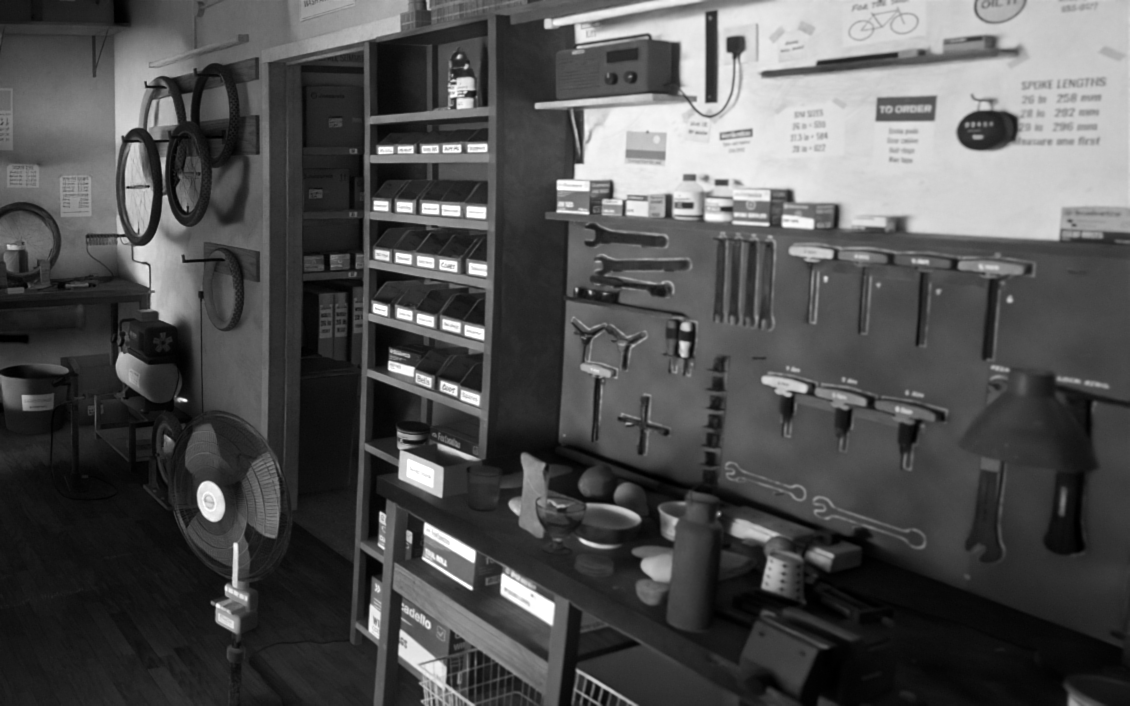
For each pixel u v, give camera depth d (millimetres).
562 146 2355
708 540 1384
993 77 1406
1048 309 1334
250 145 4239
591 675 2315
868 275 1600
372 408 2939
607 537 1727
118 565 3731
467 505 2042
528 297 2362
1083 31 1296
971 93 1437
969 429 1122
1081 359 1299
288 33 3886
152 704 2705
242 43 4302
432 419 3002
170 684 2816
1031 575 1363
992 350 1407
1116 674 1180
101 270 6256
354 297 5920
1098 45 1281
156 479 4615
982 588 1426
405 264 2726
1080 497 1305
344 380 4473
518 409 2384
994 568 1409
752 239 1843
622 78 2055
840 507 1658
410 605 2704
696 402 1991
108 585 3547
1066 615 1325
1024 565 1371
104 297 5615
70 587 3536
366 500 2963
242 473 2398
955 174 1466
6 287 5506
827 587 1467
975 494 1434
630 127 2178
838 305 1661
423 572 2188
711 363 1951
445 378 2567
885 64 1529
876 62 1544
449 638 2525
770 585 1479
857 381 1626
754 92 1839
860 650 1131
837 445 1648
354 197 6269
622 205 2133
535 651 1778
